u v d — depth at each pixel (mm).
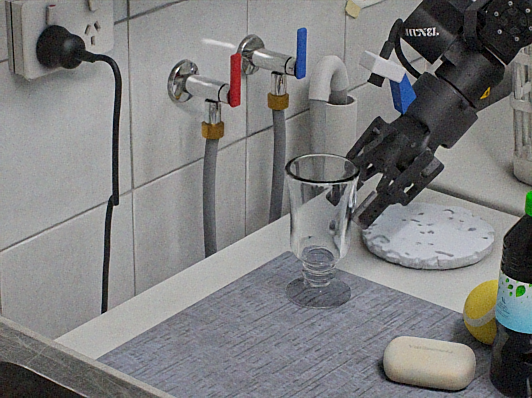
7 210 1446
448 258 1559
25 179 1455
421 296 1511
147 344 1409
